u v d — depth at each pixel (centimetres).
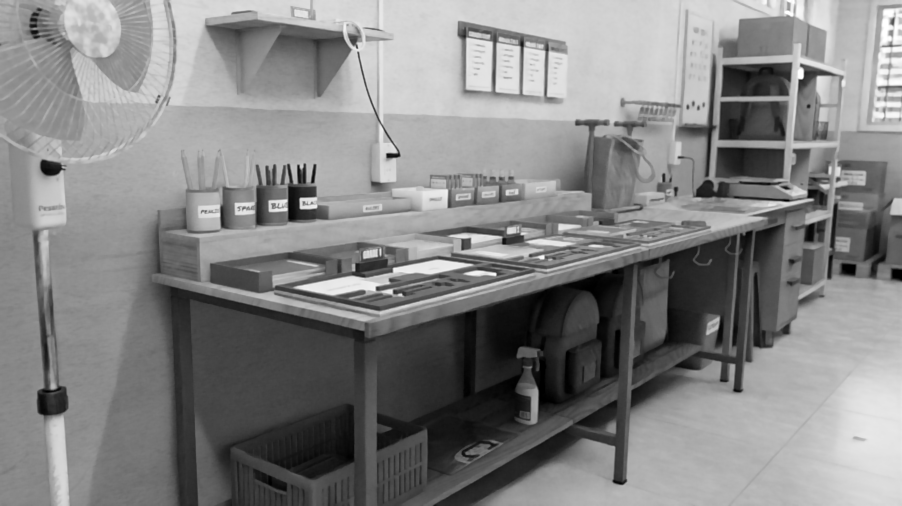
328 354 233.2
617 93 363.2
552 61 309.3
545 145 317.8
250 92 200.5
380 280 174.2
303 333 224.3
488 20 277.7
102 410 178.0
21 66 121.6
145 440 187.6
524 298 318.1
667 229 263.8
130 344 181.7
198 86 188.3
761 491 243.2
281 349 218.4
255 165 204.3
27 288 161.9
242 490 186.5
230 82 195.4
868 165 639.1
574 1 323.2
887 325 460.4
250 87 200.3
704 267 350.4
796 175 486.9
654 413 309.7
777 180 415.5
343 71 225.2
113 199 174.5
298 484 172.5
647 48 383.3
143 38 132.4
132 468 185.7
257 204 193.2
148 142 179.7
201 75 188.6
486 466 218.4
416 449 197.9
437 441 235.5
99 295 174.4
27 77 122.2
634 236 244.6
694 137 445.1
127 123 175.1
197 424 199.0
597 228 258.3
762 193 411.4
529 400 248.0
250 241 181.7
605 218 290.1
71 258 168.5
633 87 375.8
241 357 207.6
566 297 270.0
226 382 204.7
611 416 305.7
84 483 176.6
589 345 274.7
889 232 604.7
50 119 125.2
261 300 156.7
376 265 179.4
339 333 148.1
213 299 171.9
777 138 446.3
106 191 173.0
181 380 183.8
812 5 609.7
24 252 160.6
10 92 120.1
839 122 519.4
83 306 171.8
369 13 230.9
